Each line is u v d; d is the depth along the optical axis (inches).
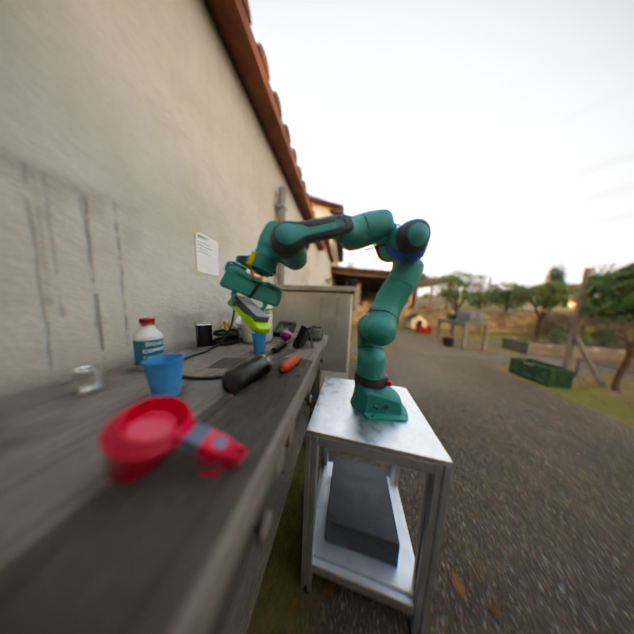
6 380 14.45
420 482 38.18
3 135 13.72
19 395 14.30
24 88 14.47
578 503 35.35
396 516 27.55
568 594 23.86
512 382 93.42
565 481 39.84
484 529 30.51
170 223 27.02
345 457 43.56
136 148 22.21
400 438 19.49
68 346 17.64
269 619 21.02
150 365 13.39
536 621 21.68
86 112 17.89
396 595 20.27
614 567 26.60
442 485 17.30
